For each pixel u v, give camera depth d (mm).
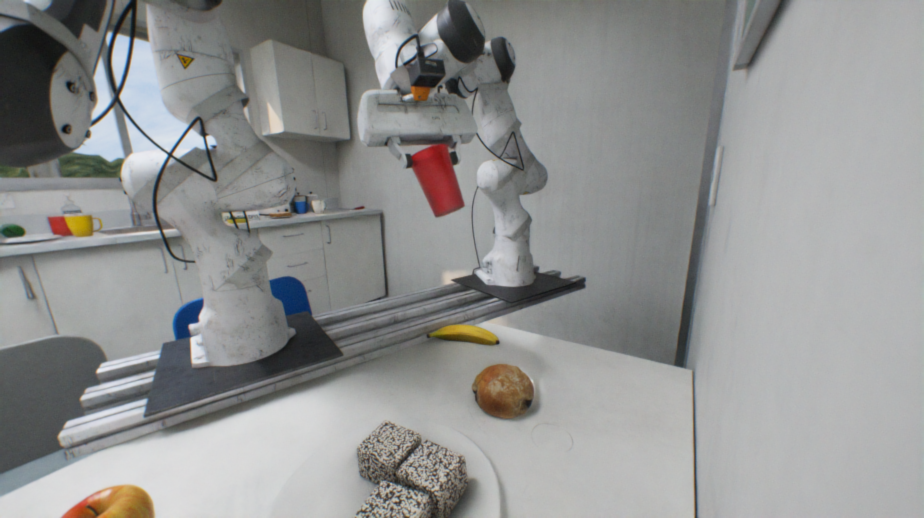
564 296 2232
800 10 228
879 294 98
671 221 1813
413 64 493
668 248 1847
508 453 468
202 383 570
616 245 1990
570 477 428
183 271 1826
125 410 517
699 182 1712
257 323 644
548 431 507
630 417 533
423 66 482
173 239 1774
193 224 568
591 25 1829
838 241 128
